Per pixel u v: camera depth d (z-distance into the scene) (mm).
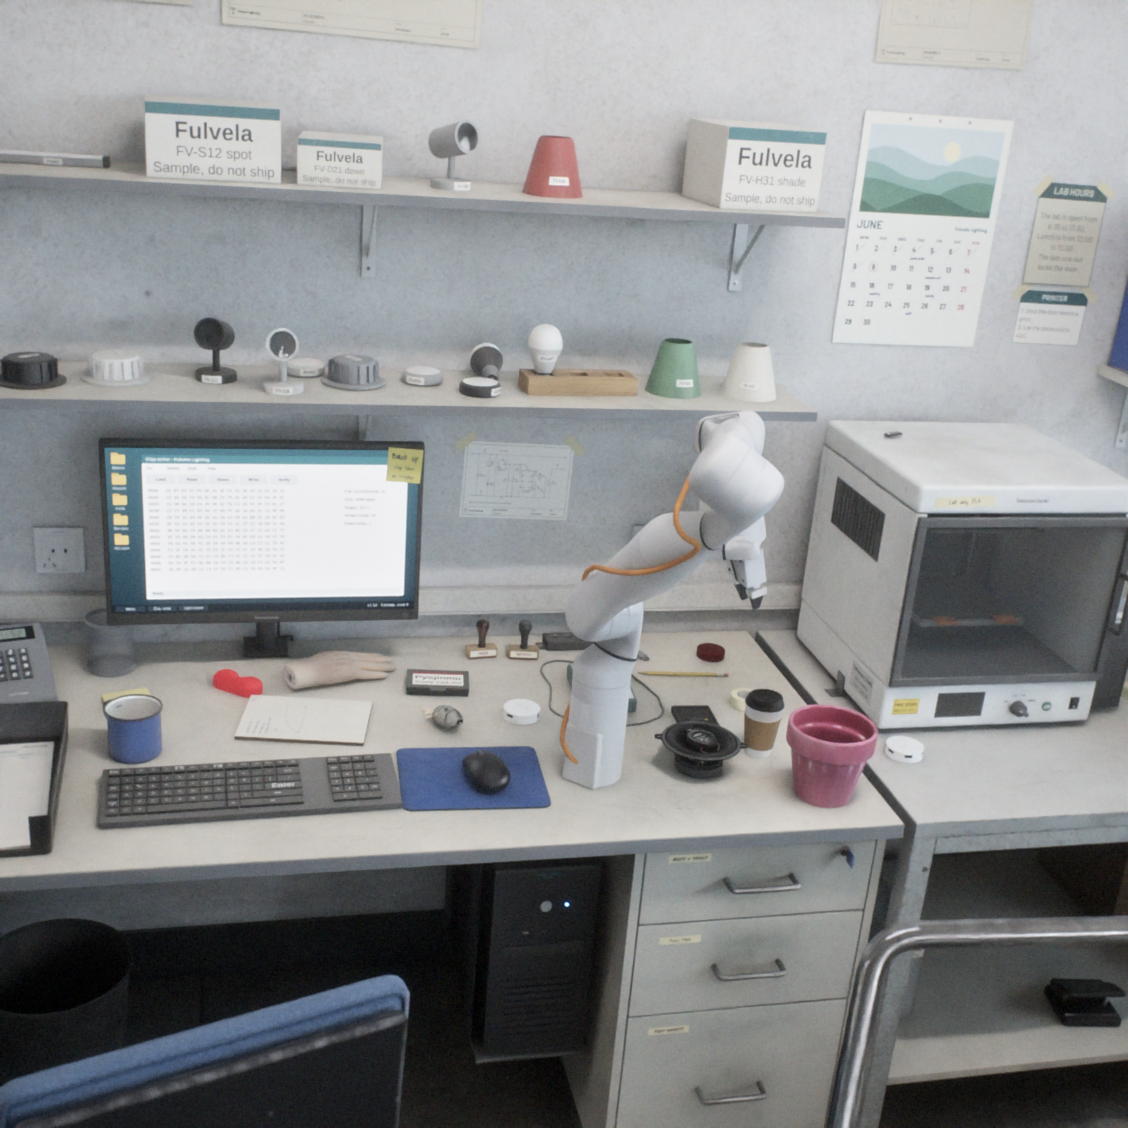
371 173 2158
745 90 2443
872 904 2255
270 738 2256
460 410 2285
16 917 2732
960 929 1570
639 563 1937
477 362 2433
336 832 2024
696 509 2727
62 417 2394
